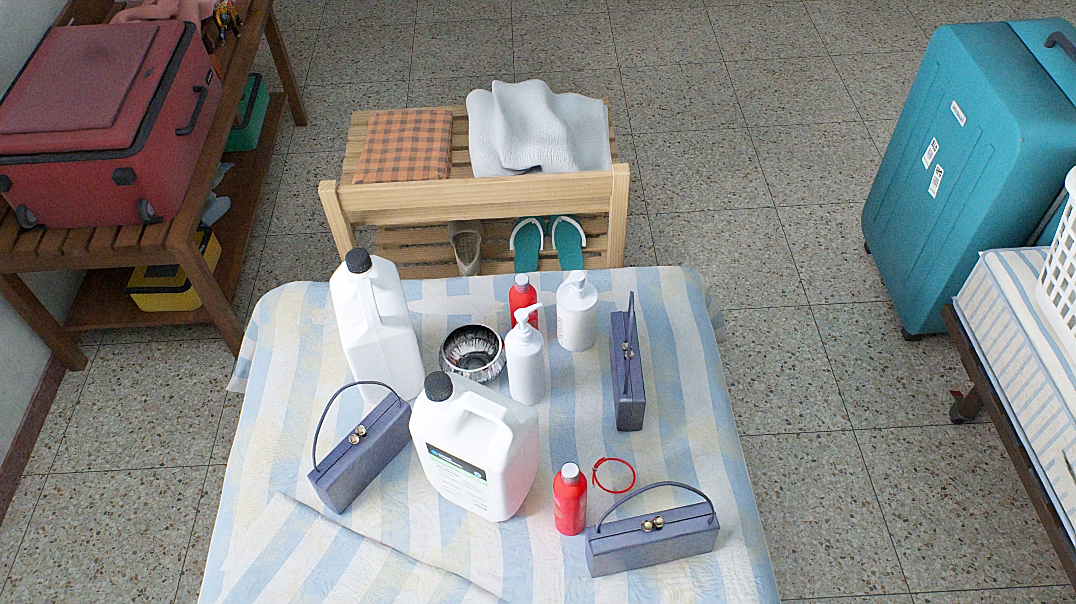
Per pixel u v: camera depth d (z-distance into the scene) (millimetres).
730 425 1383
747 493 1299
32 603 1703
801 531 1737
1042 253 1610
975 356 1672
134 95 1719
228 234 2211
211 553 1272
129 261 1786
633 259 2286
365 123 1954
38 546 1787
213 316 1944
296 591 1211
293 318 1562
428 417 1138
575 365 1466
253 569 1233
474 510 1266
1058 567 1663
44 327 1952
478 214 1716
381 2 3292
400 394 1397
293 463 1356
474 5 3246
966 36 1697
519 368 1320
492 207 1727
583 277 1364
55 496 1867
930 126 1823
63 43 1848
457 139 1886
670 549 1171
